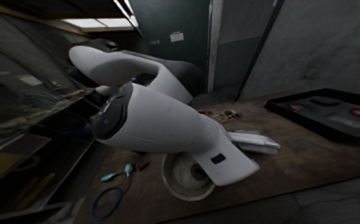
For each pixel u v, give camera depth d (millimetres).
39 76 1374
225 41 1641
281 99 500
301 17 524
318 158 281
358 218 113
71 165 997
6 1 1263
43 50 1540
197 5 1117
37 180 914
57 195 923
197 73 133
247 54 1906
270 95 611
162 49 1434
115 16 1811
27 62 1303
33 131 1136
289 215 148
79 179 1023
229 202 234
